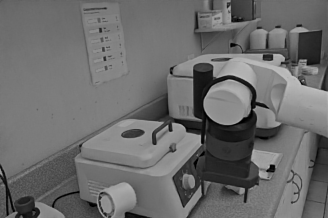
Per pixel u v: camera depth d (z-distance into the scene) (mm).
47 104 960
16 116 872
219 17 1853
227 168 592
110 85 1209
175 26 1615
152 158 738
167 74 1584
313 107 459
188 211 751
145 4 1366
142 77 1393
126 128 908
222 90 461
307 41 2347
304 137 1713
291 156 1053
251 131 533
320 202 2261
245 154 555
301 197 1850
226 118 486
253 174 600
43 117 951
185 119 1318
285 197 1261
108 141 827
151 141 802
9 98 850
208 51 2019
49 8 937
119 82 1255
